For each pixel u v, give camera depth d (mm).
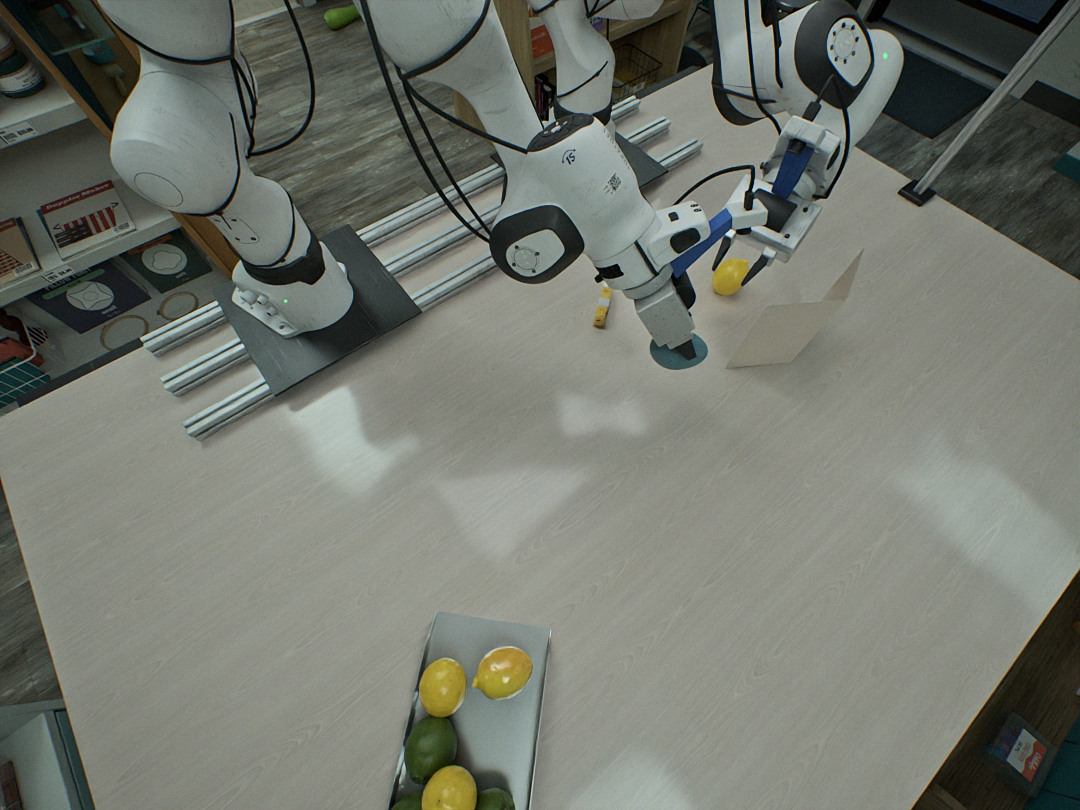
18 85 1131
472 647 640
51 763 723
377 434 783
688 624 657
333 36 2831
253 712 605
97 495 731
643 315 538
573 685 622
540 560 694
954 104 2577
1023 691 781
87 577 677
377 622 654
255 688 617
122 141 476
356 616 657
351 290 868
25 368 1505
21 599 1398
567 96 879
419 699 612
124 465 754
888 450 780
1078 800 669
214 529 709
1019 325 900
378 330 834
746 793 573
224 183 548
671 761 586
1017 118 2531
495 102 496
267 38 2813
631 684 623
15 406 1543
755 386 832
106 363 843
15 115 1129
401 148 2363
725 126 1171
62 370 1607
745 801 569
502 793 536
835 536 714
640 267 506
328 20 2785
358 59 2722
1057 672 794
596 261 518
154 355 849
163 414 795
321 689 617
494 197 1046
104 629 646
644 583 681
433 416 799
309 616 656
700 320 897
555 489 743
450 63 400
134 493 733
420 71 398
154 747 587
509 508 729
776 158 576
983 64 2718
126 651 635
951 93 2624
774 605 669
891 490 748
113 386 819
